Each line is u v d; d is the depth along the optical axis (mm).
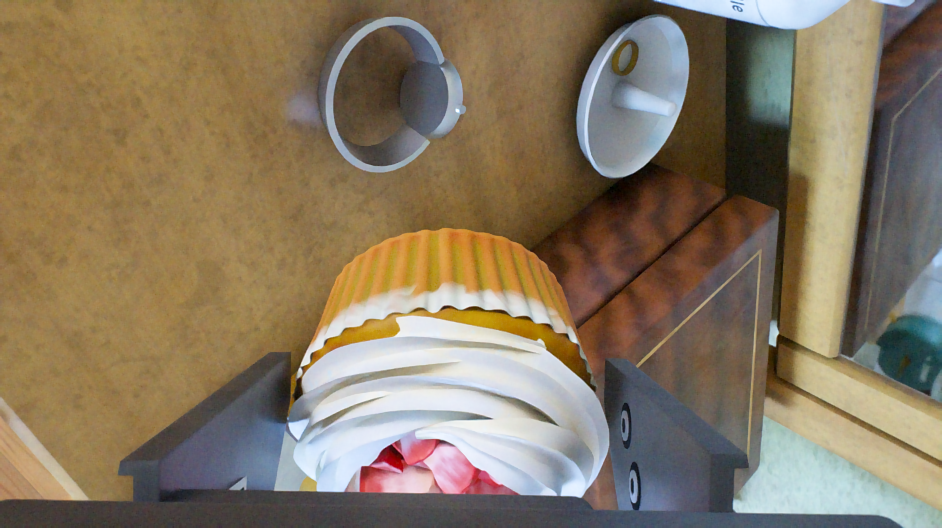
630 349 451
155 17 314
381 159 389
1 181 300
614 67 503
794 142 543
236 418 133
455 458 157
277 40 352
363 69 387
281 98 364
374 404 155
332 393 162
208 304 379
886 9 456
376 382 154
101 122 316
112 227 334
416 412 155
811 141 532
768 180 688
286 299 408
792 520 88
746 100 658
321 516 87
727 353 541
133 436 379
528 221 514
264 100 358
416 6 394
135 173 332
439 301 159
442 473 160
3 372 327
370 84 393
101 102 313
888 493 802
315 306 423
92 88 309
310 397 163
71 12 294
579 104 487
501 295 162
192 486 111
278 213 385
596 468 178
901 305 565
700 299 485
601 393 448
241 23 338
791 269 610
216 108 345
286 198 385
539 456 152
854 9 461
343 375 155
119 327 353
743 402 594
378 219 429
